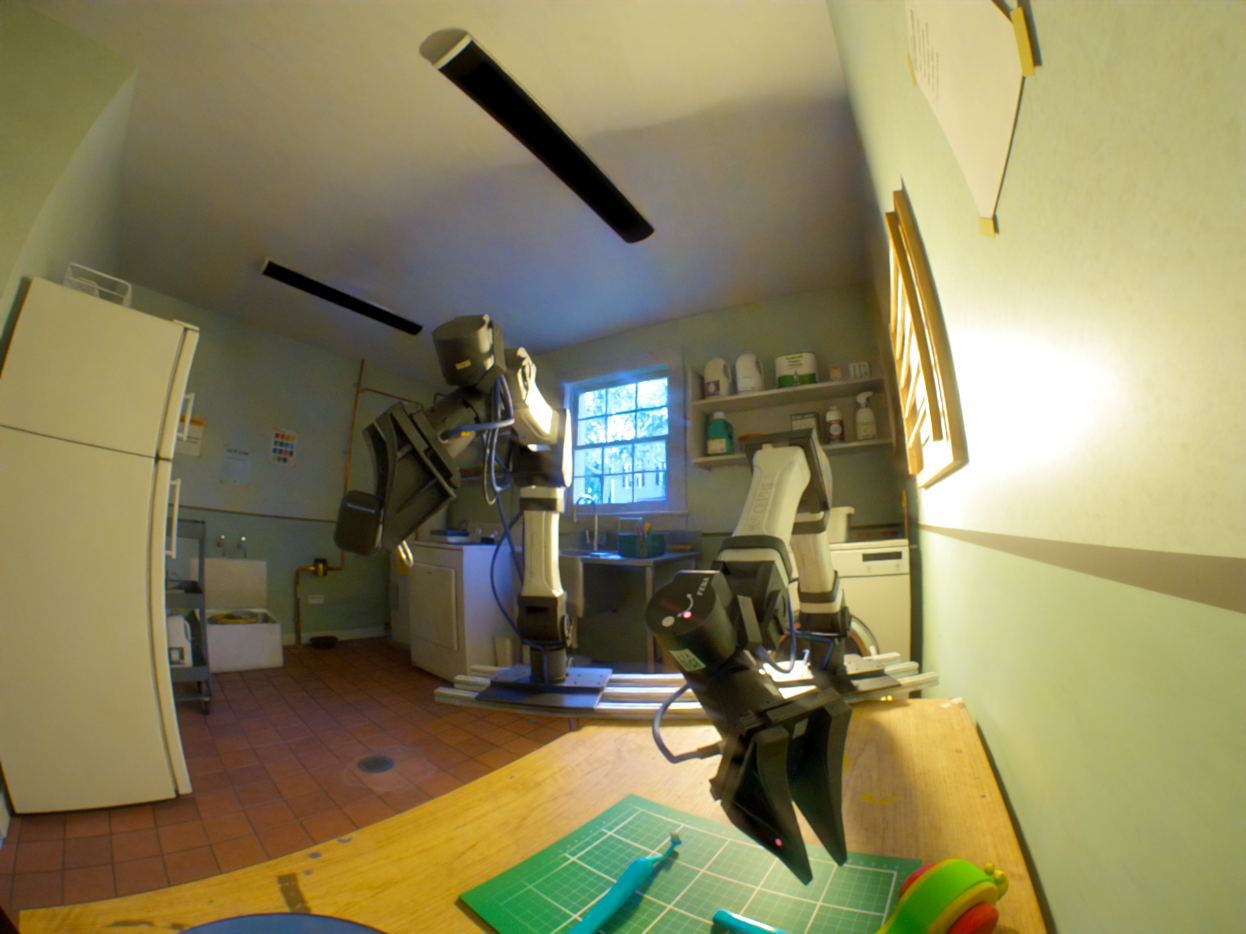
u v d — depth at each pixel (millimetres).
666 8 887
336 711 1536
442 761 1349
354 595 2891
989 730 417
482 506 3383
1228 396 89
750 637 319
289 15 599
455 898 188
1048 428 285
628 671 2559
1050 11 118
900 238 774
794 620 1499
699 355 2772
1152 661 130
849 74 955
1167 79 72
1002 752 349
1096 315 186
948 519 826
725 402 2388
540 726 1835
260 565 2202
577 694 615
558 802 348
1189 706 93
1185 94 67
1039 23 132
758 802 235
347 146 1166
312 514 2676
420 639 2403
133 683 526
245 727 1089
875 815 302
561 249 2066
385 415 319
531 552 659
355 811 877
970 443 581
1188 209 90
